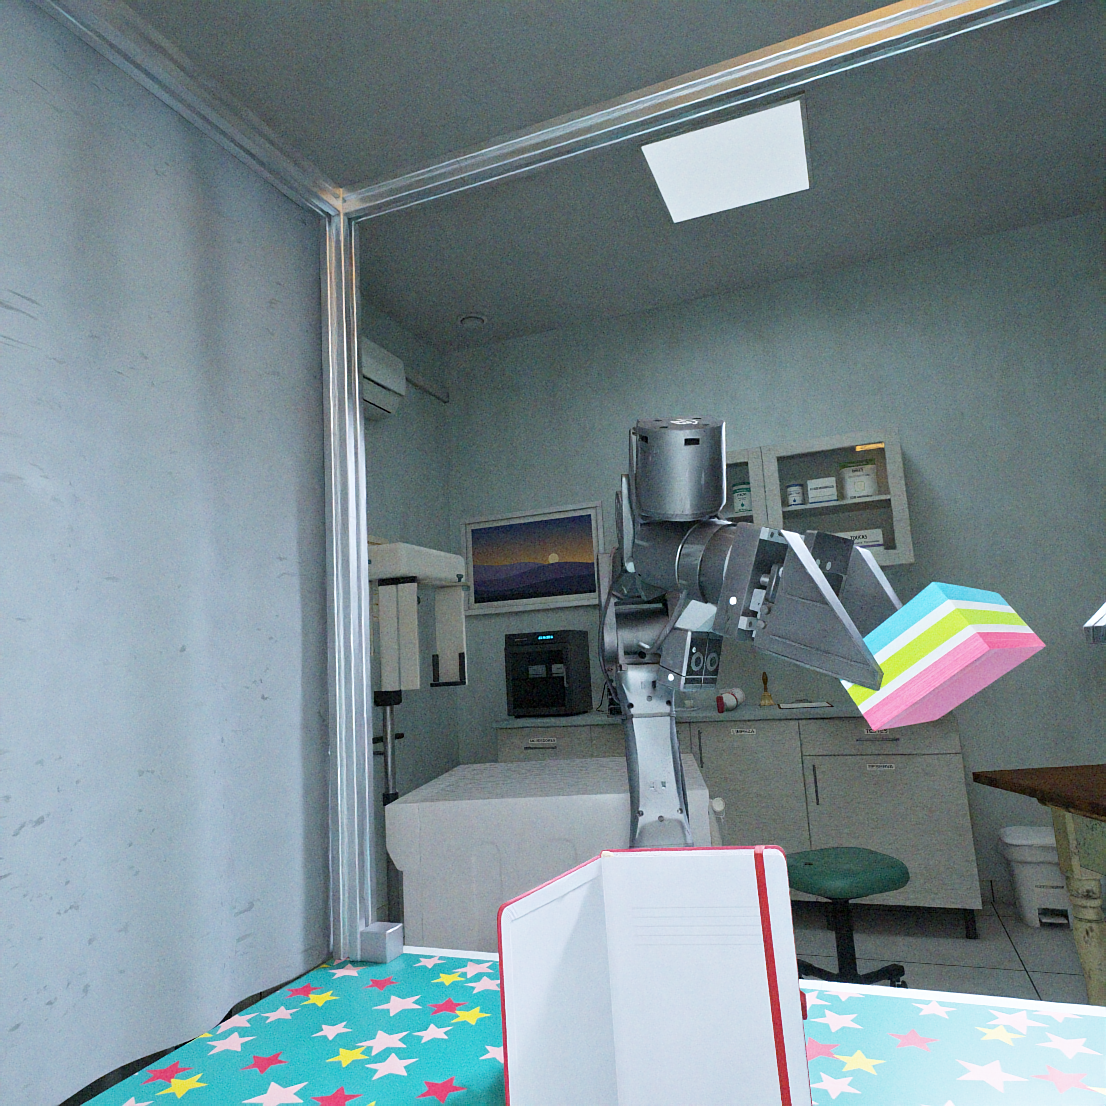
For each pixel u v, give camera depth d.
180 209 0.917
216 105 0.913
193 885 0.821
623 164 3.087
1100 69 2.742
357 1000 0.868
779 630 0.475
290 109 2.688
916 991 0.815
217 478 0.928
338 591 1.063
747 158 3.033
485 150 1.044
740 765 3.404
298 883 0.967
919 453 3.798
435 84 2.612
